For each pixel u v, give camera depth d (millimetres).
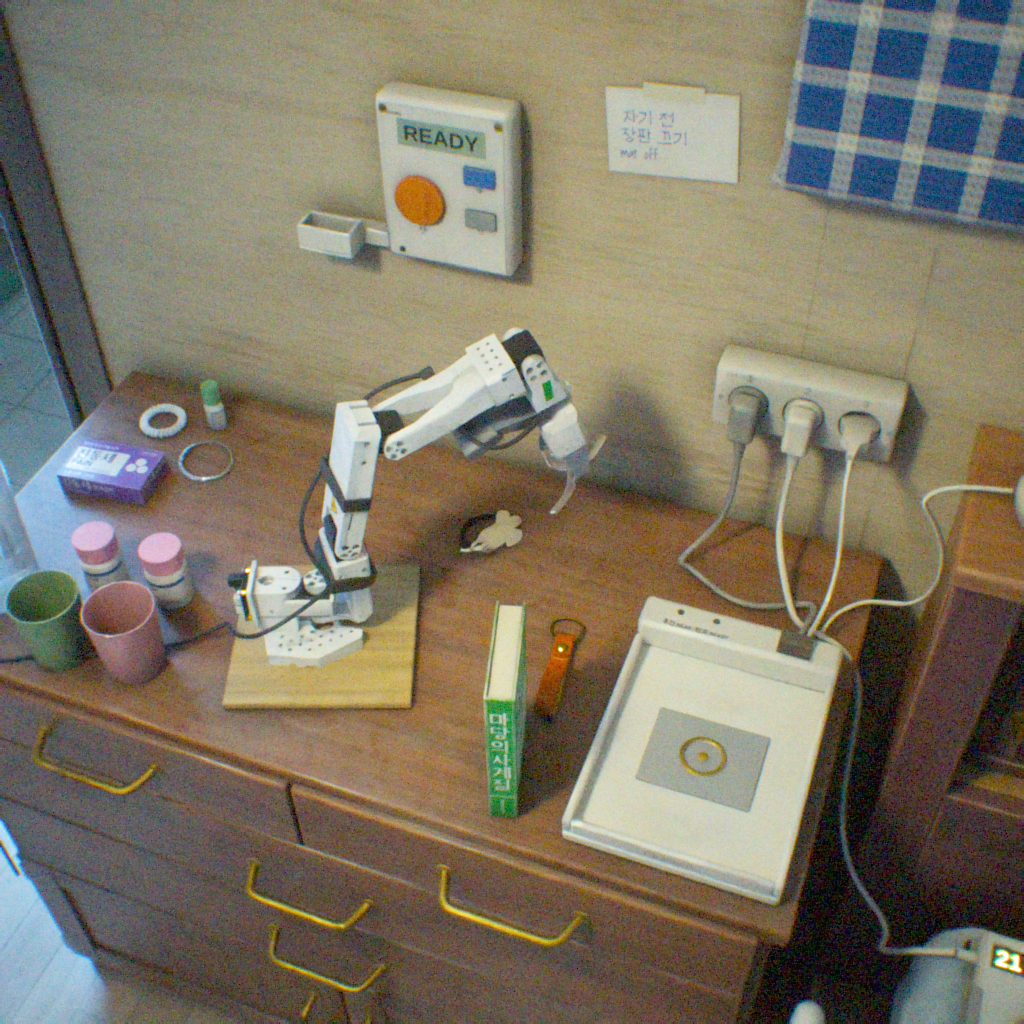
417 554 1320
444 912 1198
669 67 1046
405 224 1211
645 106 1076
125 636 1149
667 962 1105
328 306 1372
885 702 1482
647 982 1145
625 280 1208
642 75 1060
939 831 1217
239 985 1575
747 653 1161
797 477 1297
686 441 1319
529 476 1399
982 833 1196
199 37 1194
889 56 921
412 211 1189
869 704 1494
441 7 1083
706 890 1048
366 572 1163
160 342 1513
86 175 1369
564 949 1160
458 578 1296
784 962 1770
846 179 997
